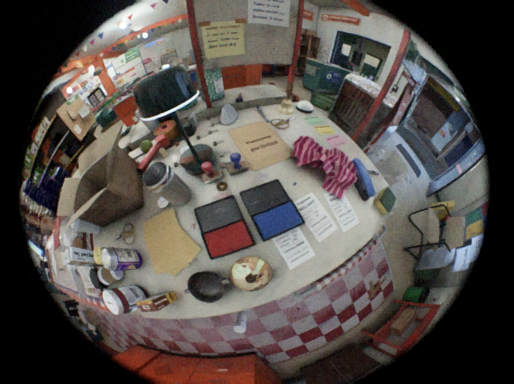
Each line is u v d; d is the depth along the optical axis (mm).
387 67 922
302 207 330
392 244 893
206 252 279
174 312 191
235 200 331
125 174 273
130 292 156
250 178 369
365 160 412
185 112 518
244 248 281
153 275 237
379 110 798
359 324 497
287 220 301
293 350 452
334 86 2143
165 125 417
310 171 381
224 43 245
